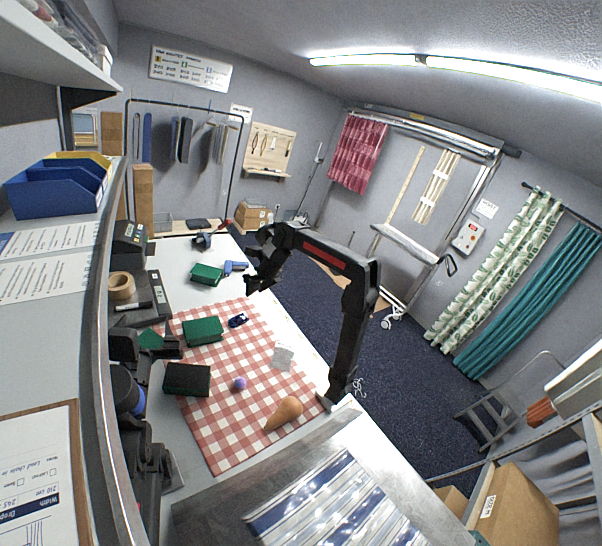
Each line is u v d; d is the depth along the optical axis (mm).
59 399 125
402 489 448
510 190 1697
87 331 182
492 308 1983
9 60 122
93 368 150
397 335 2452
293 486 384
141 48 1311
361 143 2670
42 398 118
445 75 1058
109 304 616
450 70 970
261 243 631
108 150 681
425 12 590
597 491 290
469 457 1412
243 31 1239
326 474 420
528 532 463
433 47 820
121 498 93
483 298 2032
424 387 1941
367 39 994
